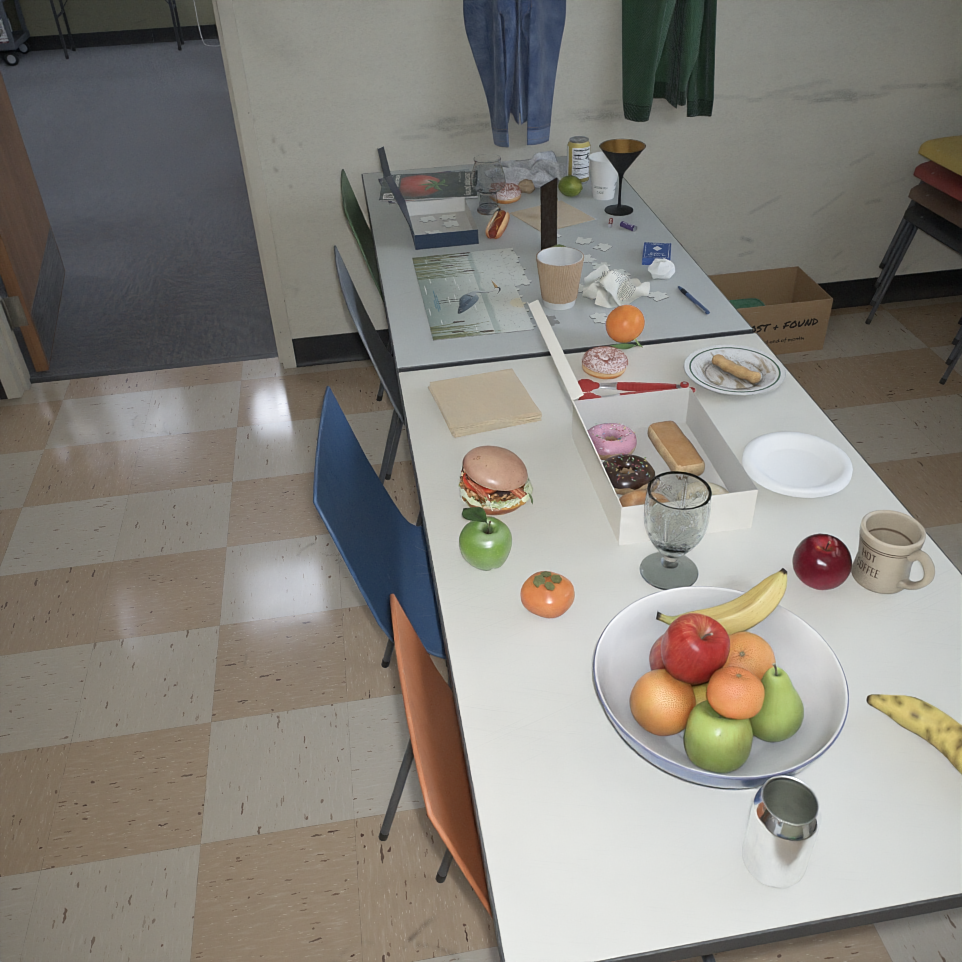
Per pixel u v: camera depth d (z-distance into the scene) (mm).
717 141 3133
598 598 1318
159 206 4719
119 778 1977
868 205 3367
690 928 937
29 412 3171
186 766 1996
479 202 2575
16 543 2614
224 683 2179
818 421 1658
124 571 2505
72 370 3395
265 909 1736
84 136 5737
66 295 3909
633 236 2350
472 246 2332
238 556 2539
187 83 6706
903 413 2997
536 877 986
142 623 2346
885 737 1114
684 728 1075
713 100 2951
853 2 2938
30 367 3422
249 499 2742
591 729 1137
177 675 2203
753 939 936
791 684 1041
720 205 3272
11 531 2658
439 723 1238
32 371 3398
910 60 3078
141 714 2113
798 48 2995
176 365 3395
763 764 1048
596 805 1052
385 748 2017
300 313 3253
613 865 994
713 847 1007
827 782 1067
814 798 925
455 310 2047
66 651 2277
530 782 1079
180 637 2302
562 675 1207
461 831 1102
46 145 5613
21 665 2245
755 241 3378
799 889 966
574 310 2034
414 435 1663
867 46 3027
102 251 4275
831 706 1067
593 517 1462
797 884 970
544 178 2649
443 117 2940
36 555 2570
